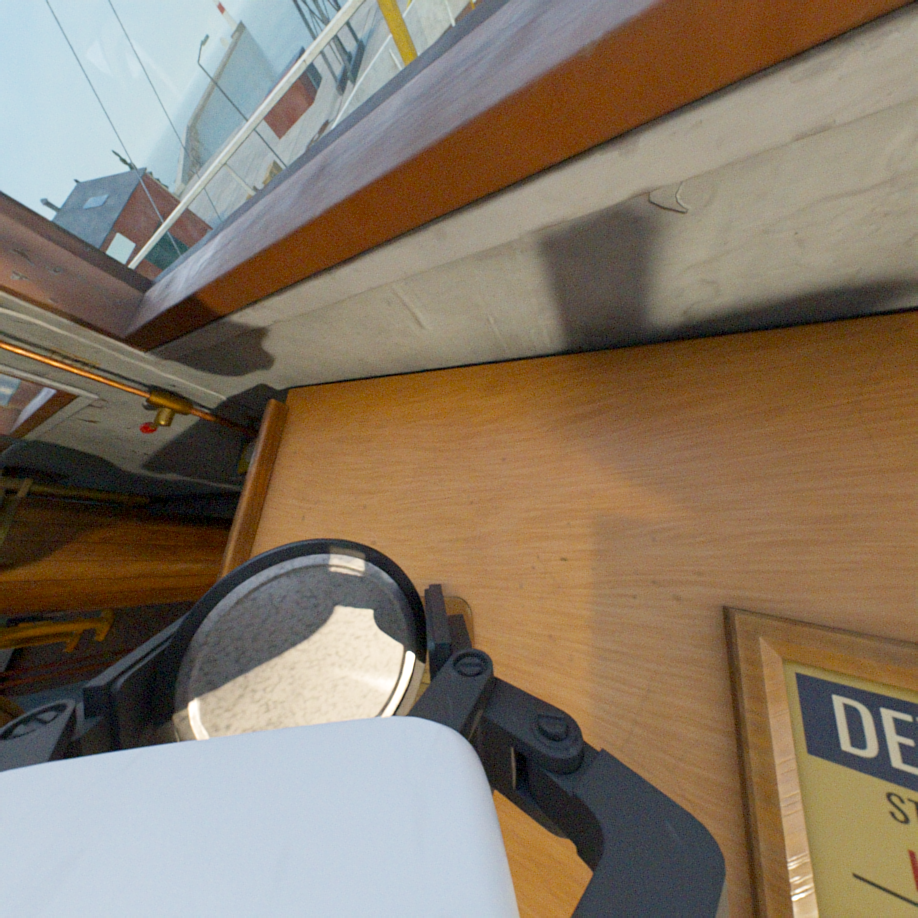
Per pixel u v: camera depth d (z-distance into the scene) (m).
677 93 0.093
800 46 0.081
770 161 0.108
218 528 1.759
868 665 0.115
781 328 0.170
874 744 0.113
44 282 0.323
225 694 0.092
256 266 0.203
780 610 0.137
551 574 0.189
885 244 0.125
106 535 1.338
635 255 0.150
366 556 0.109
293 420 0.404
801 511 0.144
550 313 0.199
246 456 0.730
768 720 0.122
